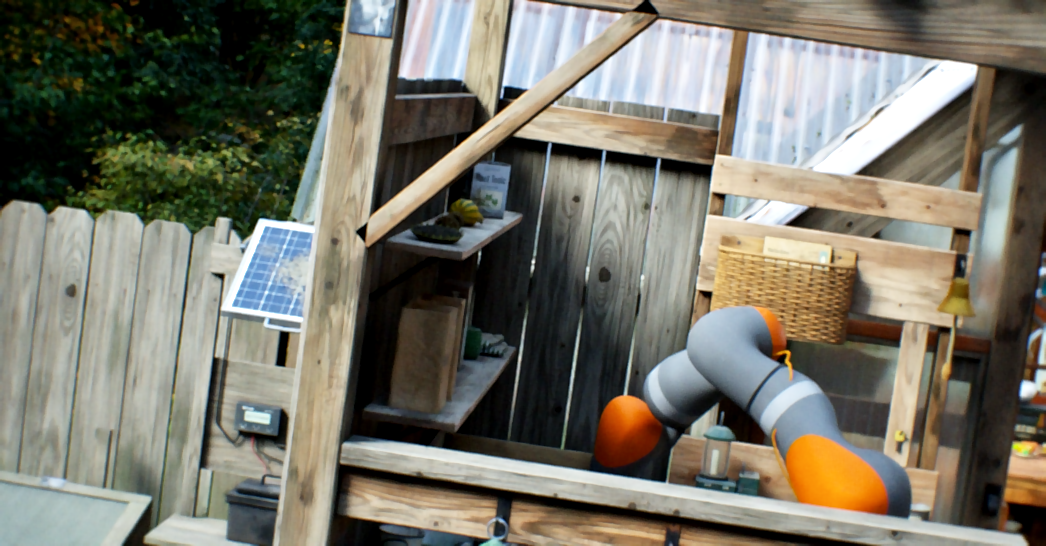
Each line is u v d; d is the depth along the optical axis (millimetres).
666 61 7161
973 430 5786
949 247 5772
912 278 5532
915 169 5735
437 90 5135
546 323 5706
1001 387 5753
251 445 6557
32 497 6616
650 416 4812
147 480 6846
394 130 4263
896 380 5553
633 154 5624
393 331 4976
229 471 6568
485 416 5735
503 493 3808
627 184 5666
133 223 6797
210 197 12189
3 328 6852
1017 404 5813
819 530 3745
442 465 3791
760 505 3762
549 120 5633
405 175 4805
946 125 5721
